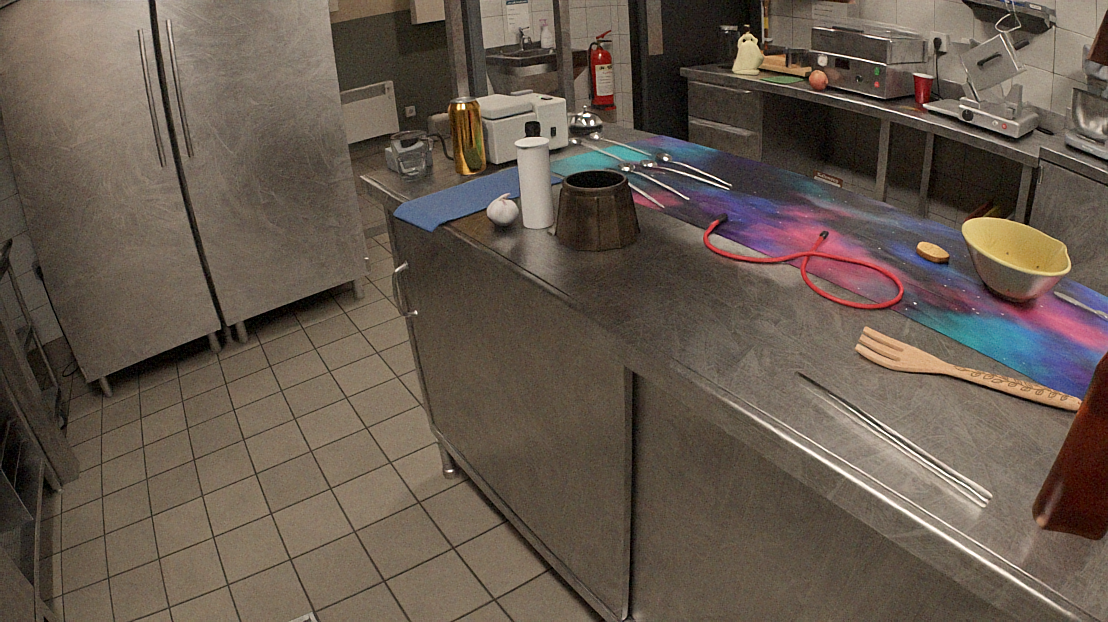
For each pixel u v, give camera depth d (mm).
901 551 528
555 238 952
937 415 527
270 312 2745
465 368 1324
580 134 1495
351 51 4636
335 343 2467
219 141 2079
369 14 4588
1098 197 1341
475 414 1375
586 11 3674
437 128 5213
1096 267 1414
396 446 1903
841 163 2883
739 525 749
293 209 2372
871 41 1991
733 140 2687
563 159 1316
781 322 702
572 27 3665
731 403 585
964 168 2296
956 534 399
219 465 1823
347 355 2383
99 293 1961
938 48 2127
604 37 3829
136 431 1974
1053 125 1815
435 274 1284
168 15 1754
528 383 1080
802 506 640
